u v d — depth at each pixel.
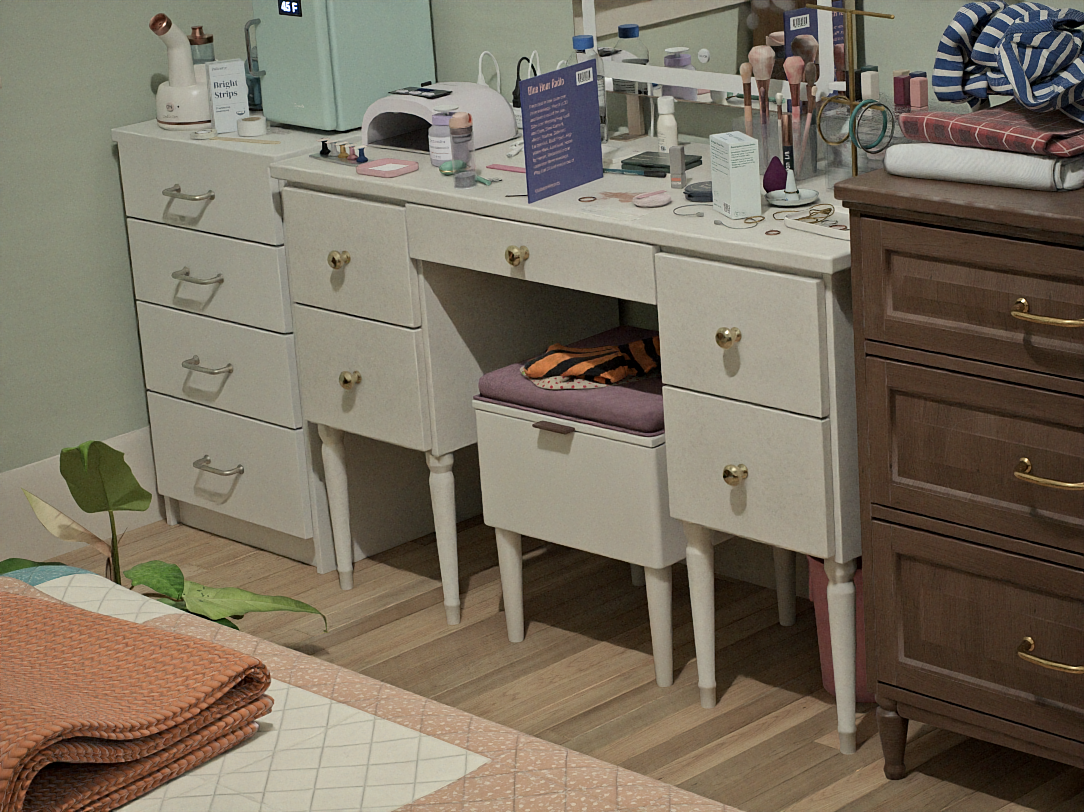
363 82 4.761
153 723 2.634
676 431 4.042
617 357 4.269
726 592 4.653
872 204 3.636
